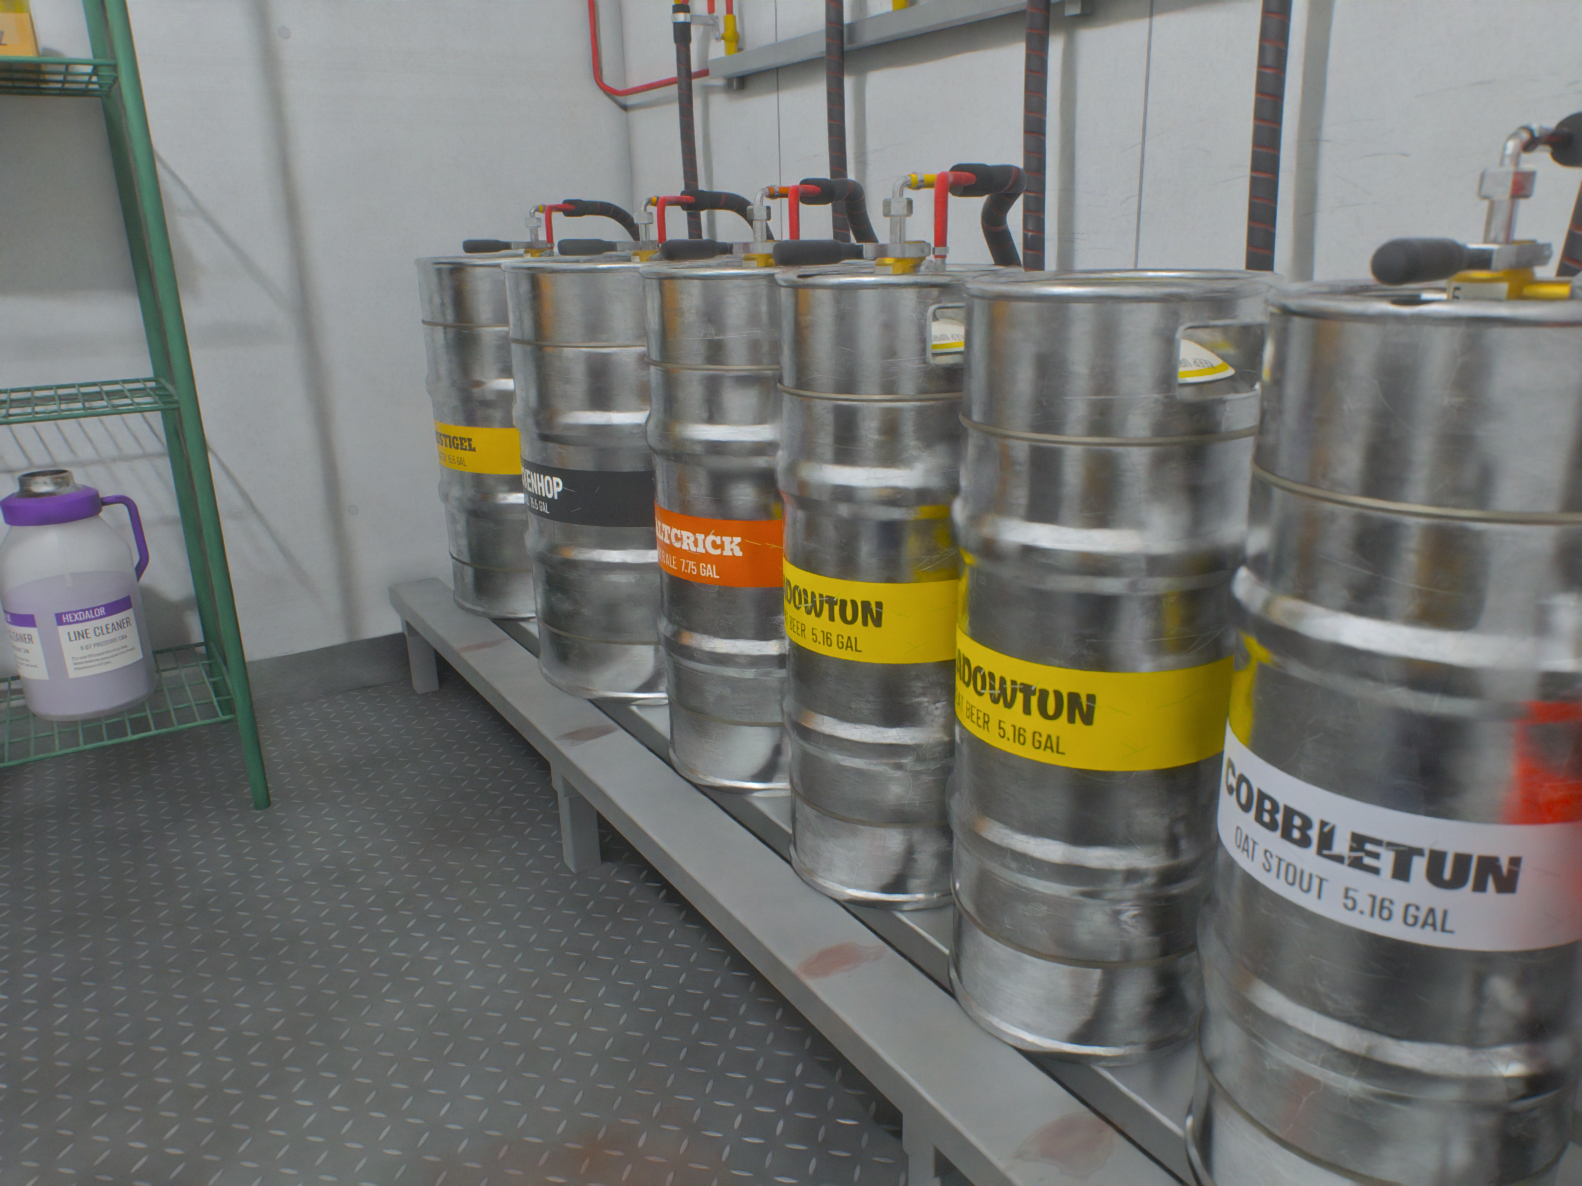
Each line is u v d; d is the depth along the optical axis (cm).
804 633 110.3
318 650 220.1
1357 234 106.5
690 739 139.9
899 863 112.5
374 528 220.2
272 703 218.0
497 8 209.0
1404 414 57.5
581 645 164.8
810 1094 118.0
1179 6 117.8
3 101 175.8
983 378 82.9
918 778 109.8
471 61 208.9
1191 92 118.5
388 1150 112.2
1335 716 63.5
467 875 159.7
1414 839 62.4
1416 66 99.4
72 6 177.3
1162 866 86.6
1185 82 118.9
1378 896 64.2
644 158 223.0
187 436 162.0
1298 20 107.5
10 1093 121.0
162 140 187.5
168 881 160.1
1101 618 81.4
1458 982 64.0
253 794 178.8
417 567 226.4
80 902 155.6
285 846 168.5
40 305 184.5
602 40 220.1
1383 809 62.8
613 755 148.8
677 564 133.4
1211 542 79.7
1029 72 126.3
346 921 149.7
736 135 193.5
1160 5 119.7
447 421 195.6
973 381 84.5
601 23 219.2
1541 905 62.3
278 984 137.5
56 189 181.9
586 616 162.7
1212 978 75.2
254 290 199.8
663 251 124.0
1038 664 84.3
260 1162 111.1
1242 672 70.6
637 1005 132.1
